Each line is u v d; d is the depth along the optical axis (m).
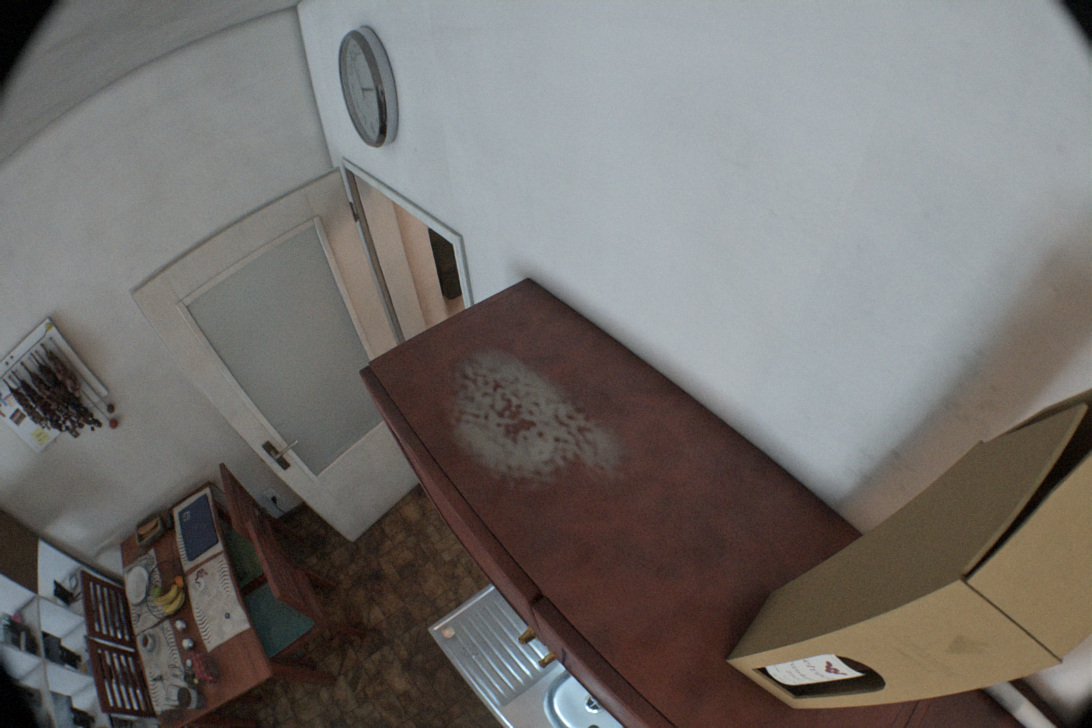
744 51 0.246
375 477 2.216
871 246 0.257
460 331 0.607
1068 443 0.088
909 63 0.160
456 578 2.196
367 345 1.749
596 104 0.392
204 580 1.381
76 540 1.177
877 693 0.169
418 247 1.700
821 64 0.209
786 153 0.274
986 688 0.213
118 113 0.706
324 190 1.238
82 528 1.200
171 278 0.924
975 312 0.206
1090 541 0.058
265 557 1.345
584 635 0.338
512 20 0.396
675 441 0.480
